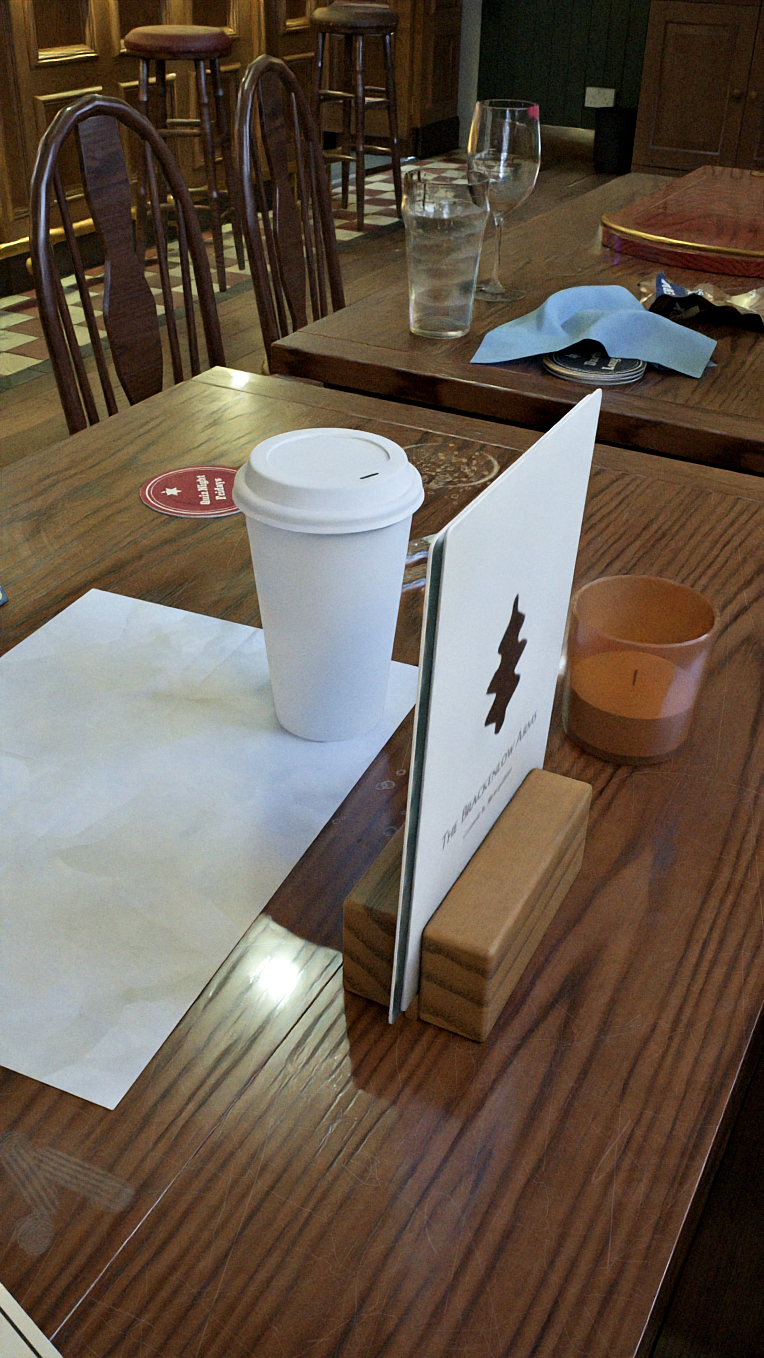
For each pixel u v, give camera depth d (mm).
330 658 621
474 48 6243
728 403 1113
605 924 545
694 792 627
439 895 480
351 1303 396
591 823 605
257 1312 393
